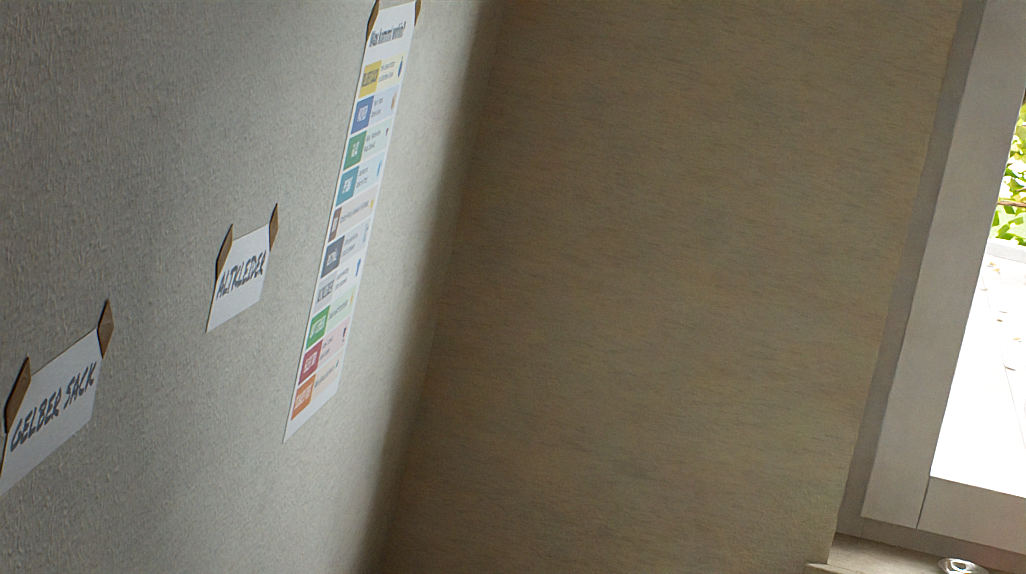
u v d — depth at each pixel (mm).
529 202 3922
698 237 3928
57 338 1820
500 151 3910
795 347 3953
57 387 1847
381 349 3430
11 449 1766
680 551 4004
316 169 2659
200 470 2427
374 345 3358
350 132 2803
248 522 2743
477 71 3744
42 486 1873
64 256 1789
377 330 3354
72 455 1938
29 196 1673
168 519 2335
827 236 3926
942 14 3873
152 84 1918
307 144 2578
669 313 3946
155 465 2230
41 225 1716
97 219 1853
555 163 3913
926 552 4206
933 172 4110
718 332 3950
